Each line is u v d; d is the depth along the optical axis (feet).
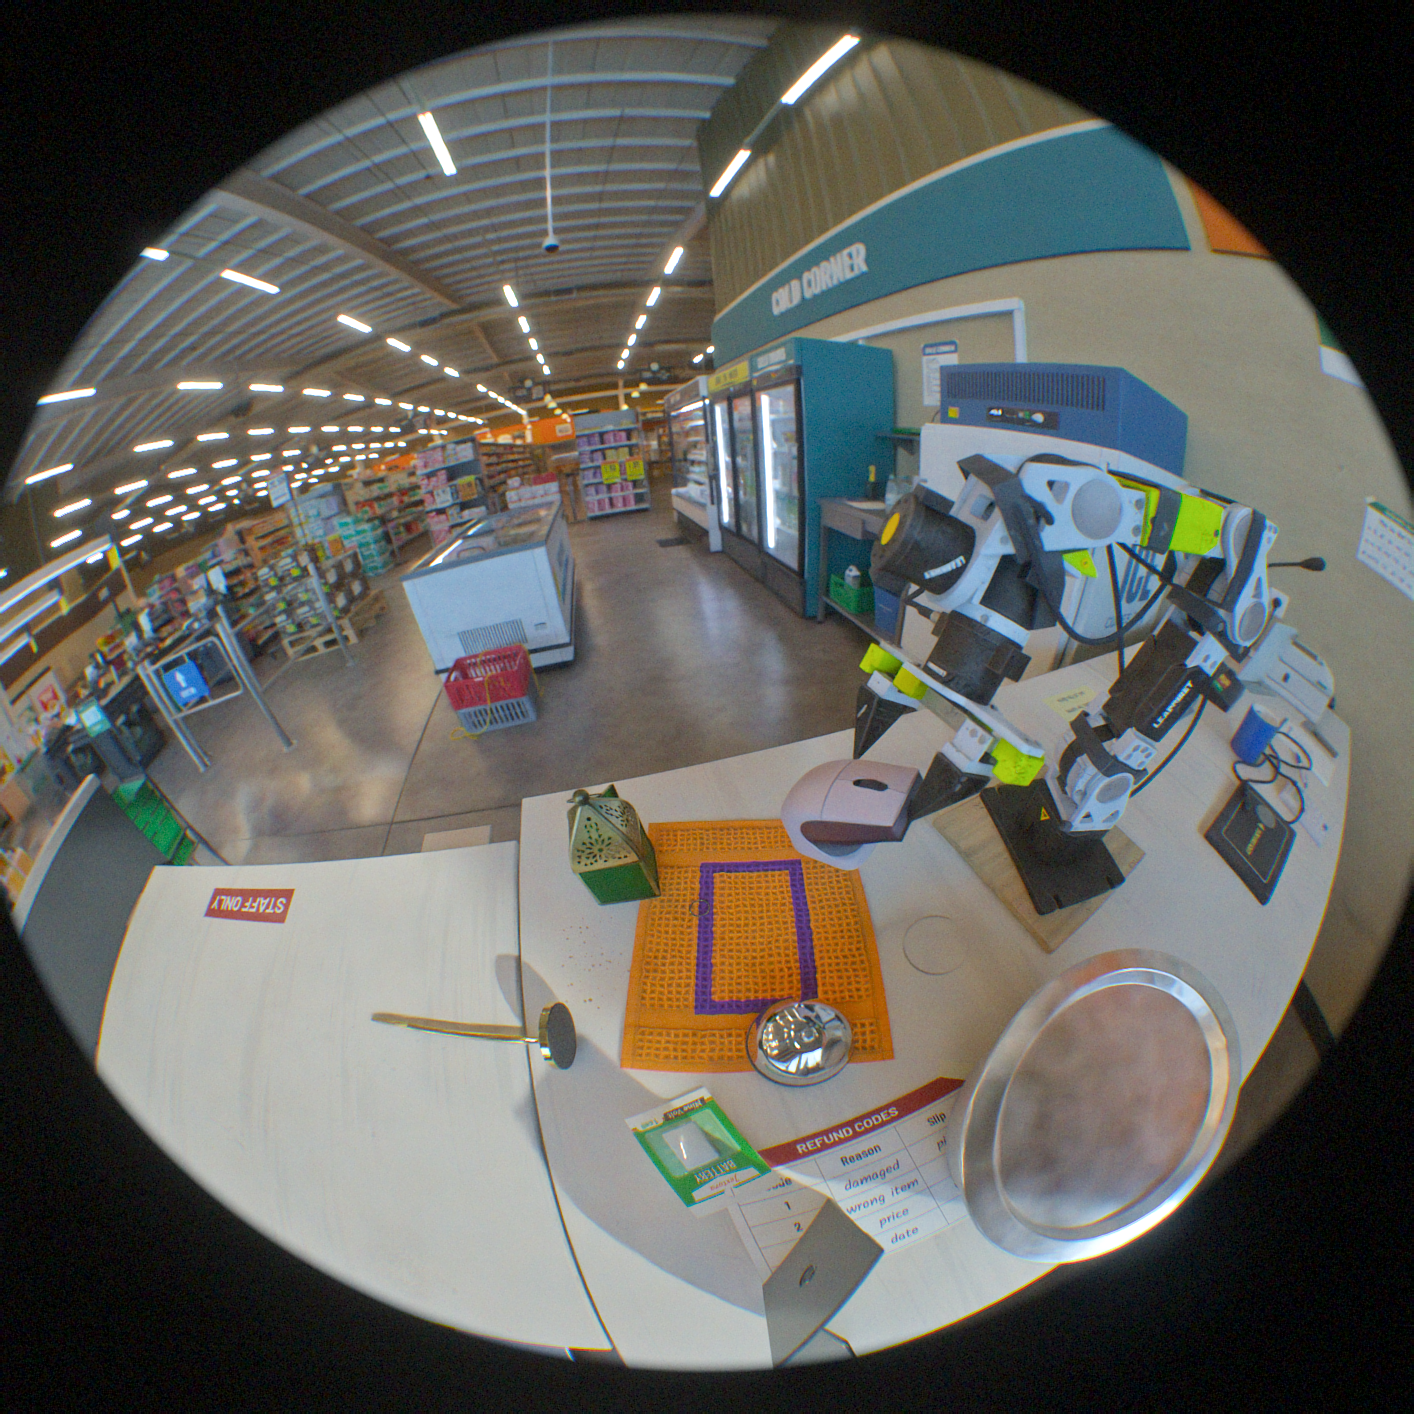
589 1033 0.898
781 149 4.608
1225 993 0.449
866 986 0.962
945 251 3.686
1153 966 0.509
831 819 0.938
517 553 6.951
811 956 1.071
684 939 1.154
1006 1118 0.383
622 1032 0.905
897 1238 0.274
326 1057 0.643
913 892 1.211
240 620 11.283
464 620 7.343
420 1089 0.656
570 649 8.294
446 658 7.651
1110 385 1.903
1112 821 0.954
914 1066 0.729
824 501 7.625
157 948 0.648
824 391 6.680
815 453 7.426
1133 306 1.803
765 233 7.985
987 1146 0.327
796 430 7.157
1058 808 1.092
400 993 0.927
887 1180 0.448
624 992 1.015
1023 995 0.815
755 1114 0.682
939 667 0.845
